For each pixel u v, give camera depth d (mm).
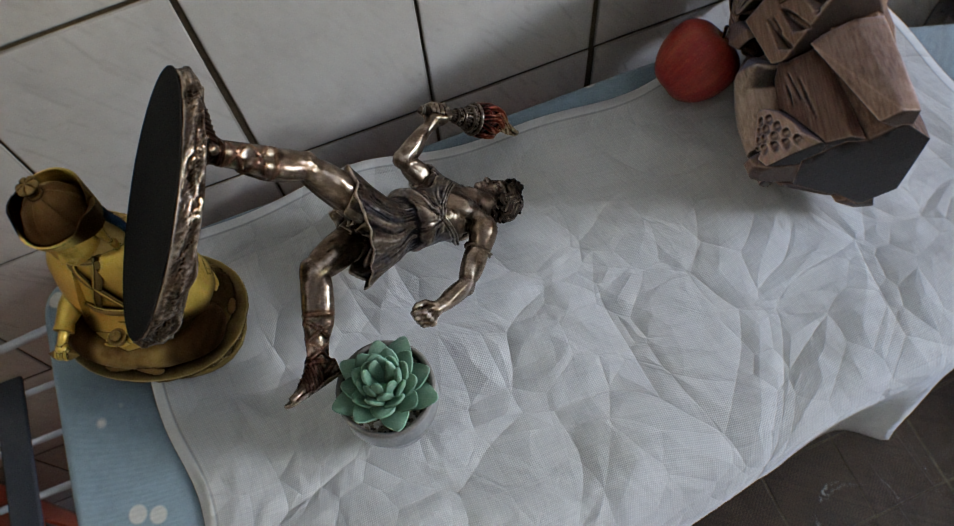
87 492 530
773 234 581
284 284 590
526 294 573
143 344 409
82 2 449
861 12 498
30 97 493
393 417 463
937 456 1327
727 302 560
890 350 527
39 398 847
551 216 601
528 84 693
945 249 562
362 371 456
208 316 507
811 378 527
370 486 518
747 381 528
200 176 382
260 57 543
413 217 503
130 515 521
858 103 488
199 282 495
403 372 467
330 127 639
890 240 572
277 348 567
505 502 501
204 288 500
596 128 634
